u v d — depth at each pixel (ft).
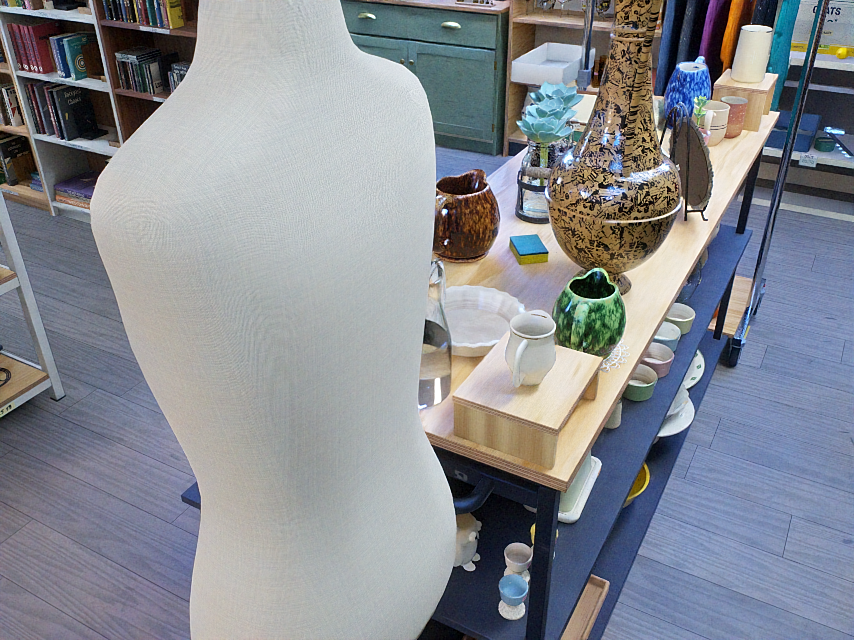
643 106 4.080
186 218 1.689
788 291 11.208
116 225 1.689
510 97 15.307
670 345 6.268
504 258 5.072
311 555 2.408
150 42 11.760
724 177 6.203
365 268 2.074
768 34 6.903
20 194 13.832
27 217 13.585
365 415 2.337
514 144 15.756
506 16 14.698
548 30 15.434
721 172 6.293
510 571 4.447
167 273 1.735
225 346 1.882
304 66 1.881
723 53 7.893
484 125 15.584
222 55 1.857
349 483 2.405
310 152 1.895
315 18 1.878
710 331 9.017
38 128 12.827
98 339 10.307
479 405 3.431
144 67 10.982
